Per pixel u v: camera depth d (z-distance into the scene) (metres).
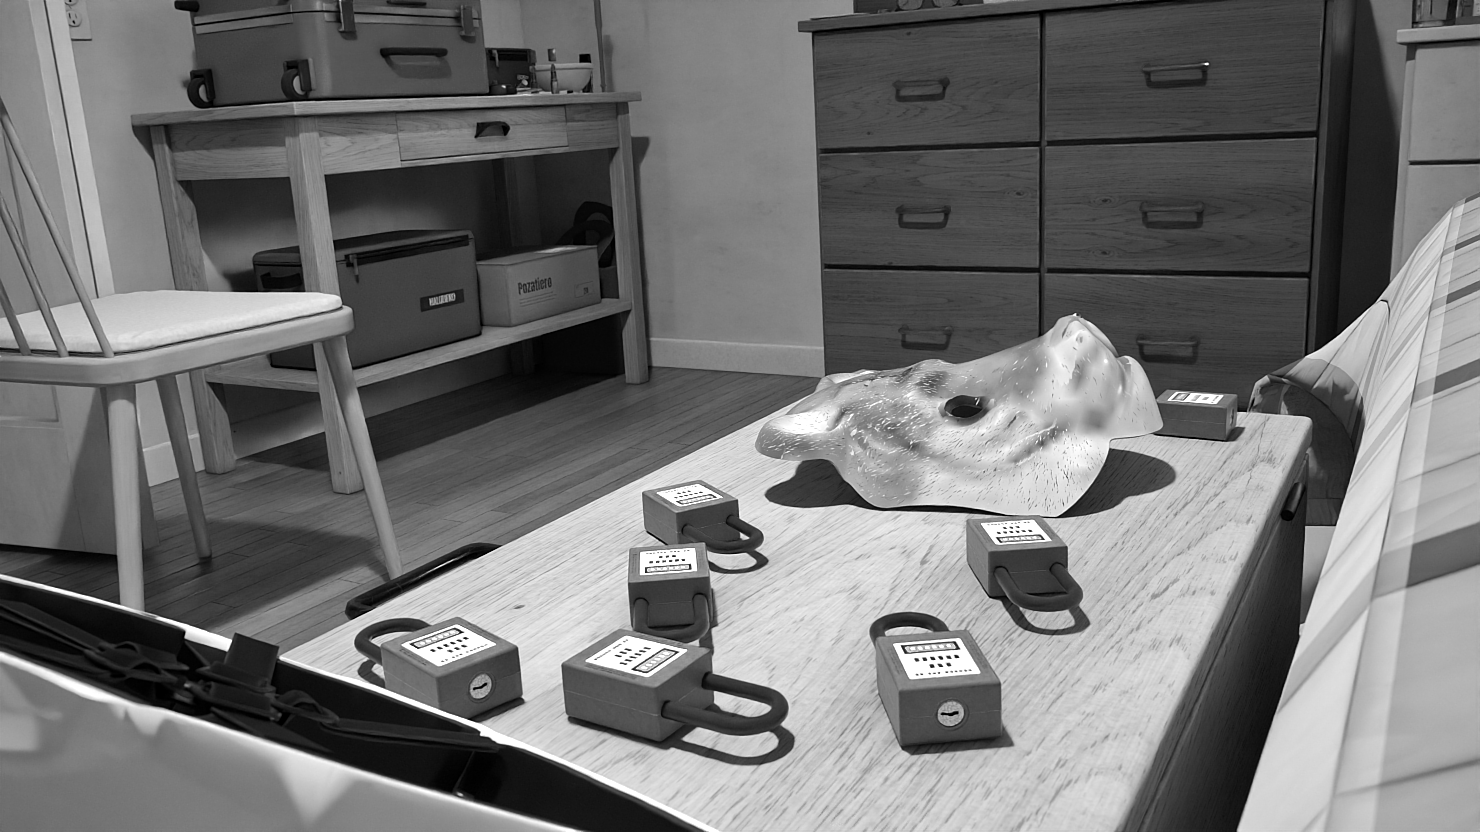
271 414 2.800
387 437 2.847
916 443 0.734
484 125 2.661
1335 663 0.265
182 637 0.412
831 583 0.622
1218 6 2.113
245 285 2.724
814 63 2.532
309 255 2.314
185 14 2.550
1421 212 2.048
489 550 0.723
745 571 0.645
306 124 2.263
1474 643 0.225
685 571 0.583
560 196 3.515
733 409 2.927
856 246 2.560
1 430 2.116
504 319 2.921
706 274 3.327
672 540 0.680
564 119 2.916
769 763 0.455
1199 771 0.543
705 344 3.371
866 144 2.497
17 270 2.026
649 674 0.478
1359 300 2.539
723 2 3.114
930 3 2.543
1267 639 0.732
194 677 0.417
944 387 0.764
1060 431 0.723
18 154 1.383
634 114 3.325
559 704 0.510
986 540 0.600
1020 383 0.744
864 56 2.455
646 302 3.449
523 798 0.376
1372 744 0.207
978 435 0.728
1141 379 0.743
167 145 2.451
